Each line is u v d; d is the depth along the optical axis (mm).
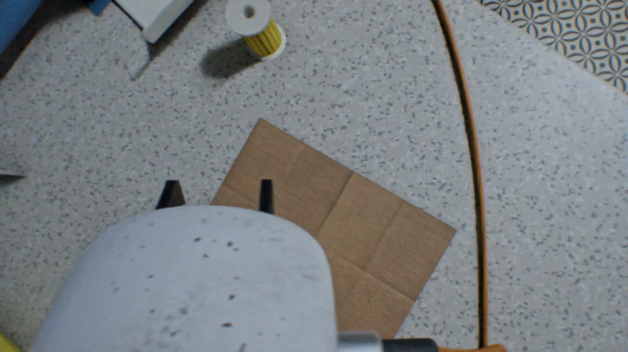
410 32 280
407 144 275
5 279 312
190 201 295
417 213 268
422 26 279
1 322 311
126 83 308
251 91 293
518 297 259
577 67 263
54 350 74
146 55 307
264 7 245
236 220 99
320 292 96
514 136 266
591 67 1116
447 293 266
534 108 265
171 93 302
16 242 313
